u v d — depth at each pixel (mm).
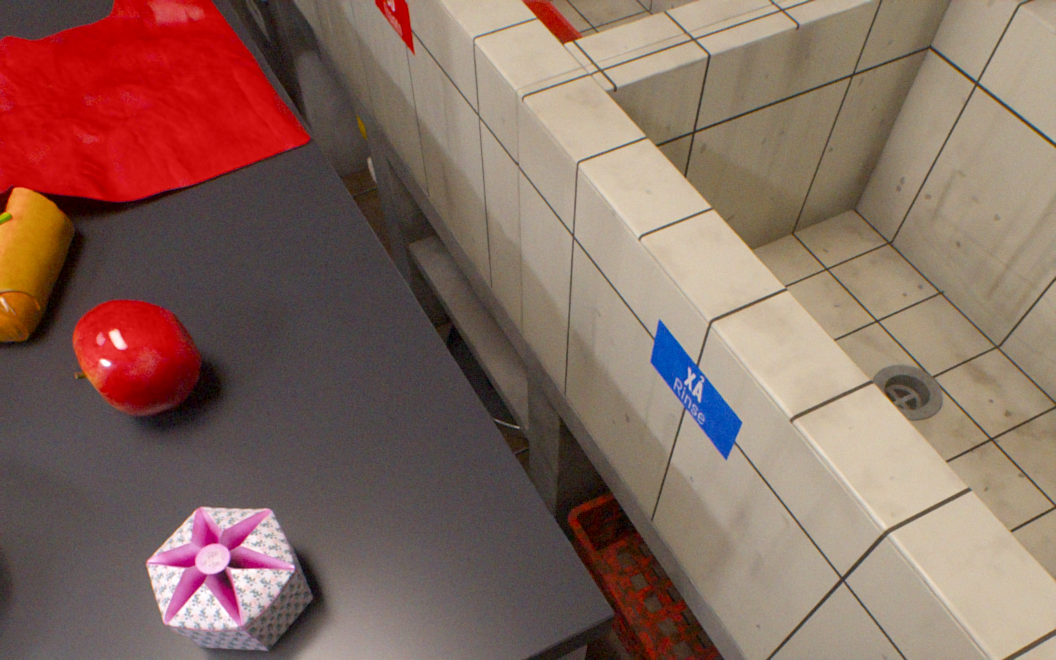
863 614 499
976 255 813
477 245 889
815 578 534
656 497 733
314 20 1117
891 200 881
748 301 516
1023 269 773
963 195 796
